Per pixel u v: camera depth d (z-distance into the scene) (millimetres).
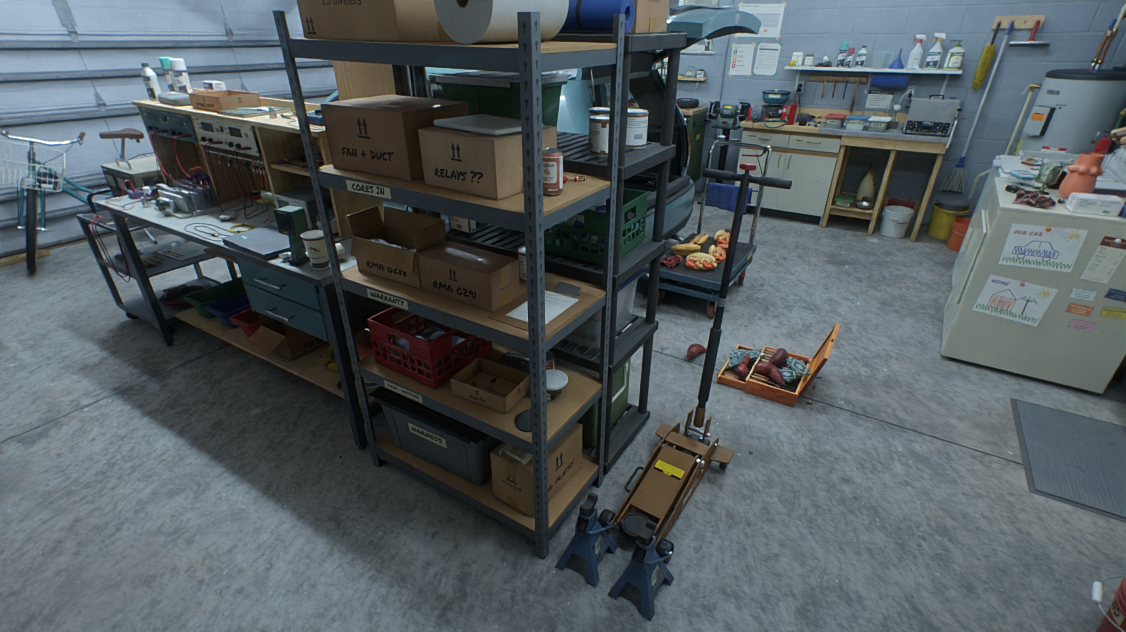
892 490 2313
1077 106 4064
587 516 1875
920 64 4887
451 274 1764
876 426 2677
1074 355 2871
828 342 2899
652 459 2280
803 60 5335
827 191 5130
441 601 1858
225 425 2662
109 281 3452
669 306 3797
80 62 4581
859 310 3756
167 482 2338
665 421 2696
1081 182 2803
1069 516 2209
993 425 2694
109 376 3026
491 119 1631
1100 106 4014
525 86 1250
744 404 2821
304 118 1719
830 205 5165
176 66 2888
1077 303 2779
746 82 5677
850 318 3653
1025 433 2632
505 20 1335
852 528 2138
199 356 3205
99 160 4828
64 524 2152
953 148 4999
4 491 2303
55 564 1998
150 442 2557
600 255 1991
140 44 4820
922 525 2156
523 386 1968
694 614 1823
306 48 1589
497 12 1299
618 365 2142
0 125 4287
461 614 1818
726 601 1864
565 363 2334
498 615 1815
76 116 4592
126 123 4926
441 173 1593
